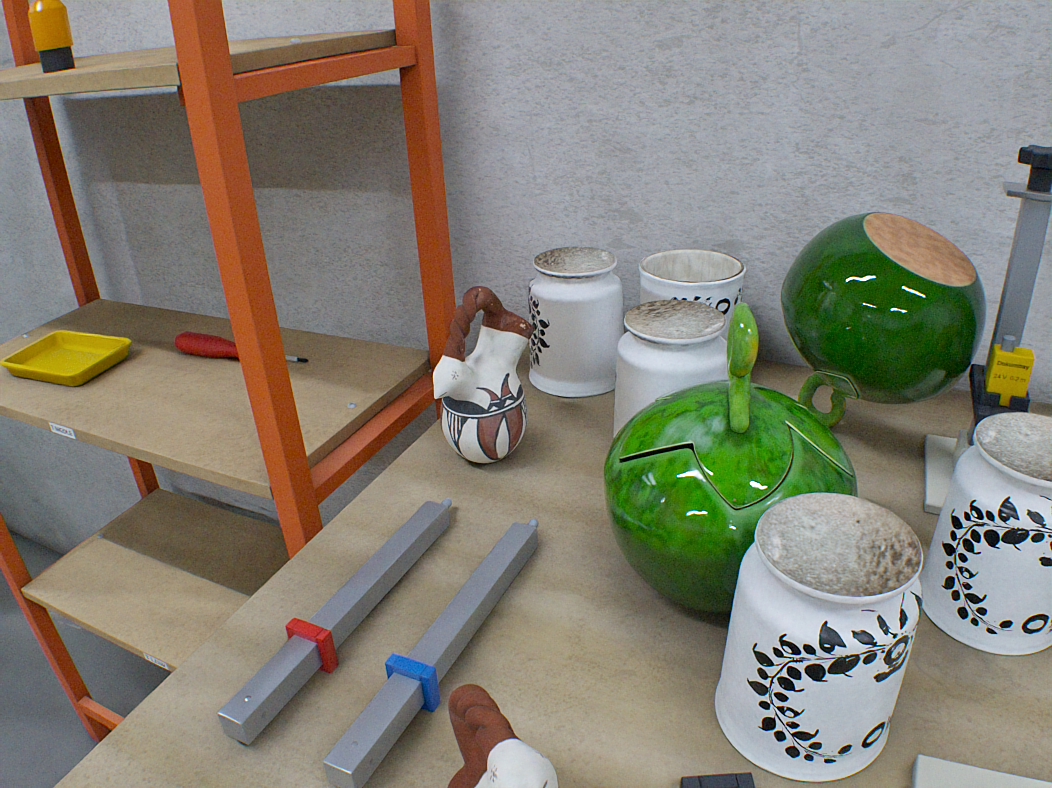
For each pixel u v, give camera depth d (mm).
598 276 787
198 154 599
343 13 908
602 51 809
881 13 685
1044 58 643
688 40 769
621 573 585
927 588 527
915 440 728
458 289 1025
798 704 394
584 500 669
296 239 1099
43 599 1182
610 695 482
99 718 1325
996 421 497
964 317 590
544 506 663
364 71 744
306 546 625
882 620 373
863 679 379
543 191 912
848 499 430
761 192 810
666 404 534
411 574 592
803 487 477
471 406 677
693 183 836
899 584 366
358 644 528
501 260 978
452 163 943
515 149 902
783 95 757
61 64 691
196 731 461
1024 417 499
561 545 617
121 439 850
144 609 1165
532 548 606
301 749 450
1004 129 685
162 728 462
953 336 589
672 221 865
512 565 573
